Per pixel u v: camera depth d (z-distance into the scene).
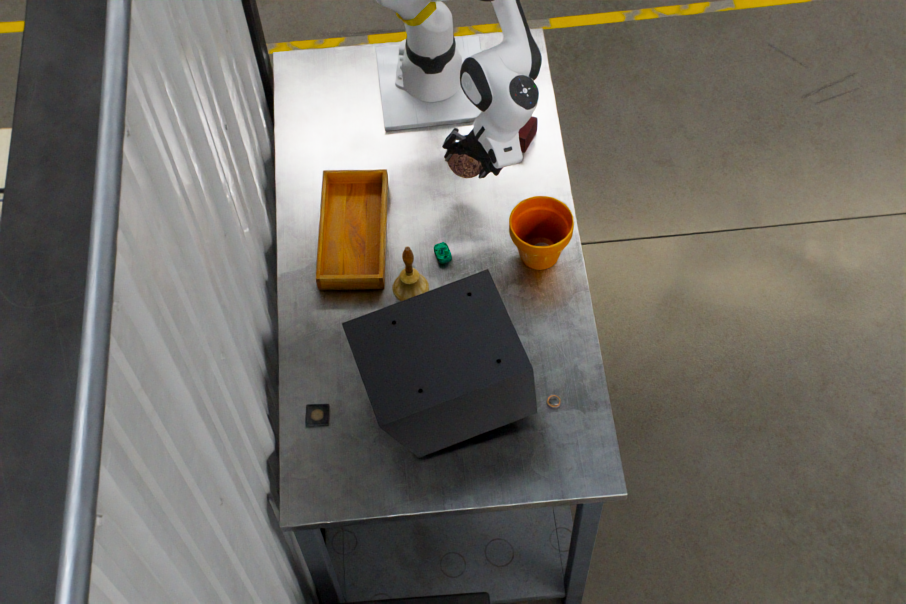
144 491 1.407
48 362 1.141
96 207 1.185
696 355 3.494
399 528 3.053
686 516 3.231
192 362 1.723
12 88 4.156
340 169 2.777
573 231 2.656
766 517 3.223
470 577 2.978
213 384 1.905
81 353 1.099
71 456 1.044
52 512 1.059
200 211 1.936
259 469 2.280
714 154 3.889
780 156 3.873
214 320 1.937
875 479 3.271
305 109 2.879
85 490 1.024
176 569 1.451
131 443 1.341
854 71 4.050
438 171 2.763
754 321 3.548
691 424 3.376
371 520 2.321
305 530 2.404
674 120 3.973
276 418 2.623
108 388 1.267
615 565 3.165
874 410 3.380
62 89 1.327
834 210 3.751
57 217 1.233
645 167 3.873
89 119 1.303
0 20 4.330
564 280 2.588
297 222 2.699
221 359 1.999
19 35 4.289
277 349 2.593
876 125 3.923
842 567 3.145
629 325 3.557
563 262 2.613
